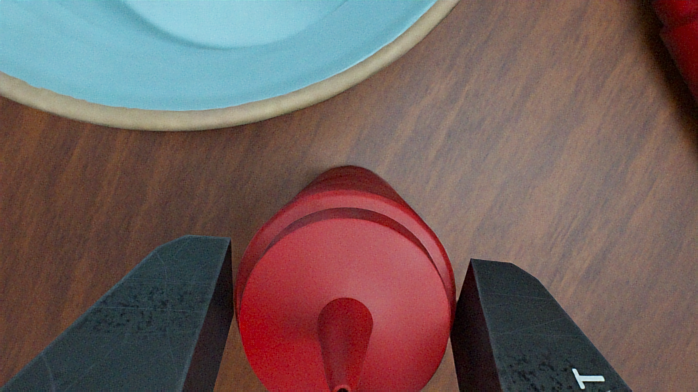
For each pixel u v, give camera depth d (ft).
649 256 0.967
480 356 0.360
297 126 0.938
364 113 0.938
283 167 0.944
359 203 0.417
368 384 0.380
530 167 0.950
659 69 0.939
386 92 0.936
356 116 0.938
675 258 0.968
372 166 0.946
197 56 0.663
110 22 0.721
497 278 0.393
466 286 0.412
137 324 0.322
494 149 0.947
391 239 0.372
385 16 0.568
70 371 0.290
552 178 0.953
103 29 0.676
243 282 0.421
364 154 0.944
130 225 0.948
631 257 0.967
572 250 0.964
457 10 0.926
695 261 0.969
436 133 0.943
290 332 0.375
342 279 0.372
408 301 0.375
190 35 0.855
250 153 0.941
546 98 0.941
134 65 0.607
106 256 0.952
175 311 0.333
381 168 0.947
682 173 0.955
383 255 0.372
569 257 0.965
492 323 0.355
